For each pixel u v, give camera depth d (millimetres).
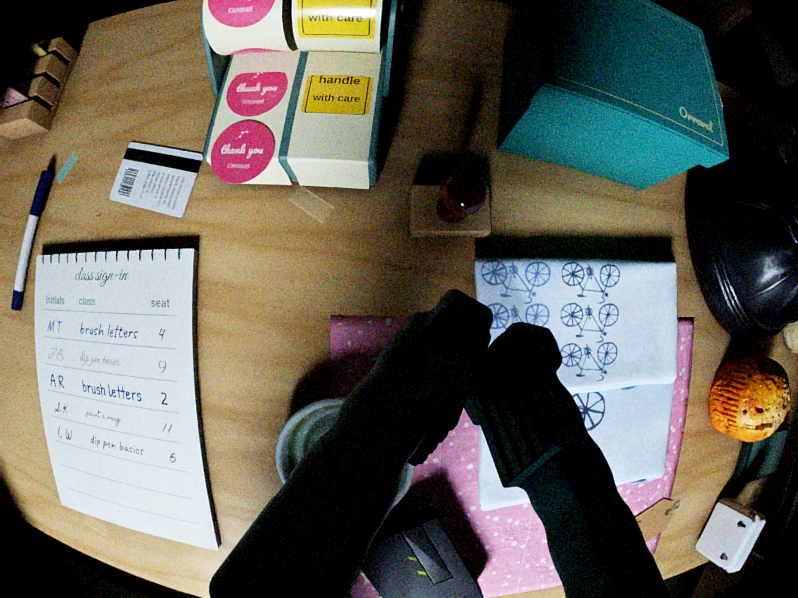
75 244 256
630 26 189
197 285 266
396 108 283
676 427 291
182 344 255
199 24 274
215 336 265
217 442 261
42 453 241
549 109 212
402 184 281
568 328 272
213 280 267
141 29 268
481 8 295
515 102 245
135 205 262
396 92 284
